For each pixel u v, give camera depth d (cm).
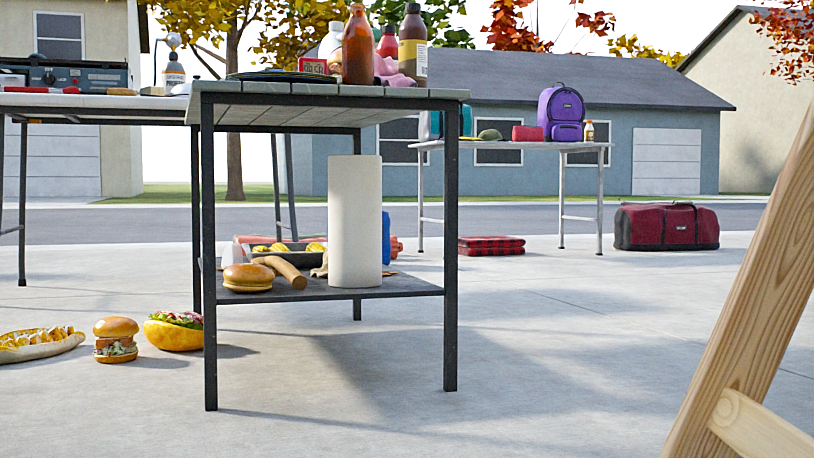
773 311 70.7
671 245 486.9
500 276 358.1
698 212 491.5
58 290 310.8
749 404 66.4
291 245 228.0
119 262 418.4
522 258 442.3
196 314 201.2
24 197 316.4
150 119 329.8
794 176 69.1
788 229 69.8
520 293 303.7
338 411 147.6
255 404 152.2
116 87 289.7
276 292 157.0
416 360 189.7
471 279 347.0
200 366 183.4
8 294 299.7
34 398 156.2
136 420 141.9
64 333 200.3
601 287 321.1
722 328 71.3
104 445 128.4
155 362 187.4
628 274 366.3
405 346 205.8
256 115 196.1
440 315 253.6
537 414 145.8
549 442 130.1
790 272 70.2
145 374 175.7
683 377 173.5
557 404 152.3
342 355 195.1
